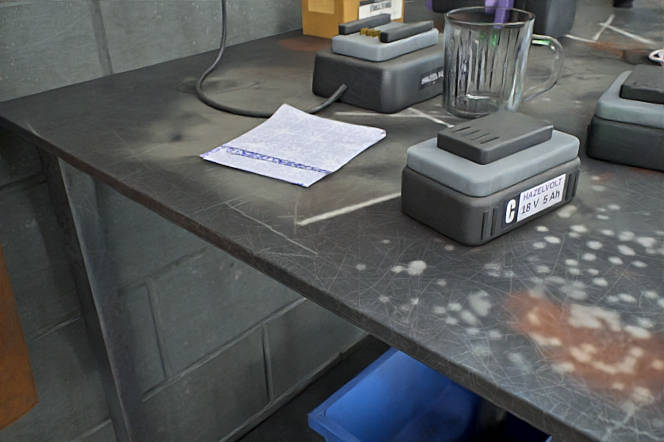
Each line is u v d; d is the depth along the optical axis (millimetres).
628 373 287
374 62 598
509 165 381
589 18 963
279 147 524
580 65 735
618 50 791
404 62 597
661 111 458
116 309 847
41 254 767
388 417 1087
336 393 963
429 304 337
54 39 696
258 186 470
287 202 446
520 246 386
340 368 1298
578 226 405
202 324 1011
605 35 863
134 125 595
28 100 672
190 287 966
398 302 339
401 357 1058
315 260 378
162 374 980
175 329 971
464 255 379
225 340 1064
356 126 556
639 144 471
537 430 1130
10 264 742
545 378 286
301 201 447
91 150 542
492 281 354
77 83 724
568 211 423
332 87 634
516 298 339
